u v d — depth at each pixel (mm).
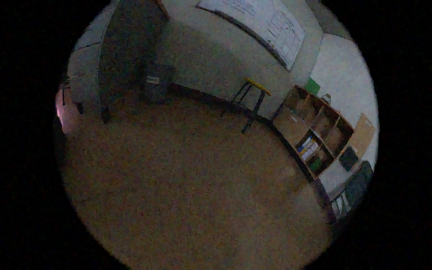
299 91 1130
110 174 163
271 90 1151
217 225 220
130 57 287
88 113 194
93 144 162
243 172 486
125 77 334
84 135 130
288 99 1214
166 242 108
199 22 498
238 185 404
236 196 350
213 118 837
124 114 393
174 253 82
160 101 647
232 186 389
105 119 259
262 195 393
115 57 171
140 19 139
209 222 223
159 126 480
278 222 256
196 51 704
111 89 244
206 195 311
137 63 396
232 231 208
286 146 1171
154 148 365
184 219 203
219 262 83
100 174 128
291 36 579
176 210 218
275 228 225
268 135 1169
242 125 1007
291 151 1073
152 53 531
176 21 435
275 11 348
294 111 1154
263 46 734
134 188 197
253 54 800
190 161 409
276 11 344
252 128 1079
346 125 325
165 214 189
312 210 317
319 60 705
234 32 616
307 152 839
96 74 109
